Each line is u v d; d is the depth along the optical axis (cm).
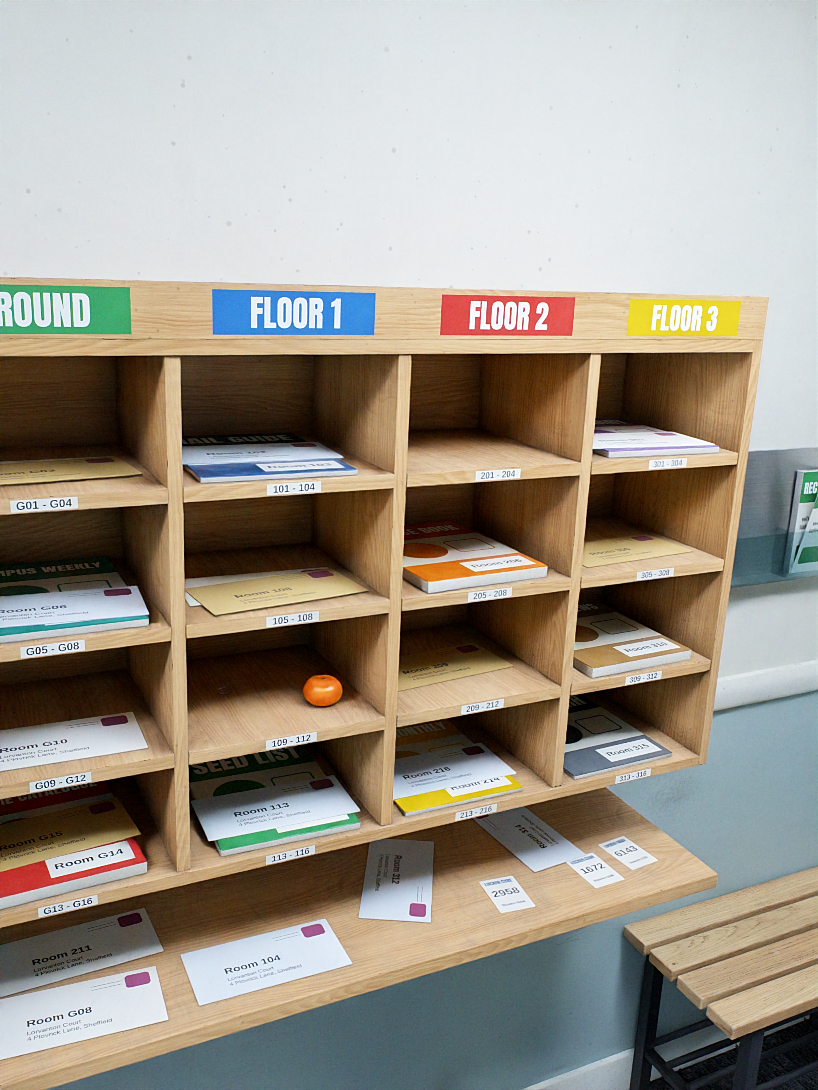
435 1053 202.6
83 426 139.9
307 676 151.7
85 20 127.6
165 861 134.1
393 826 144.8
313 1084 190.7
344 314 121.1
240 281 144.8
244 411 149.4
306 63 140.8
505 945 152.5
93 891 127.3
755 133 177.4
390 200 151.4
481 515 169.1
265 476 123.7
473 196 157.1
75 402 138.6
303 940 149.0
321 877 164.4
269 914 154.8
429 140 151.6
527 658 160.0
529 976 208.6
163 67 133.0
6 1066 124.4
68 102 129.2
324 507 153.3
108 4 128.3
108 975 140.5
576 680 154.4
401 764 160.0
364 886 162.2
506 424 159.6
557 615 151.4
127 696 142.6
